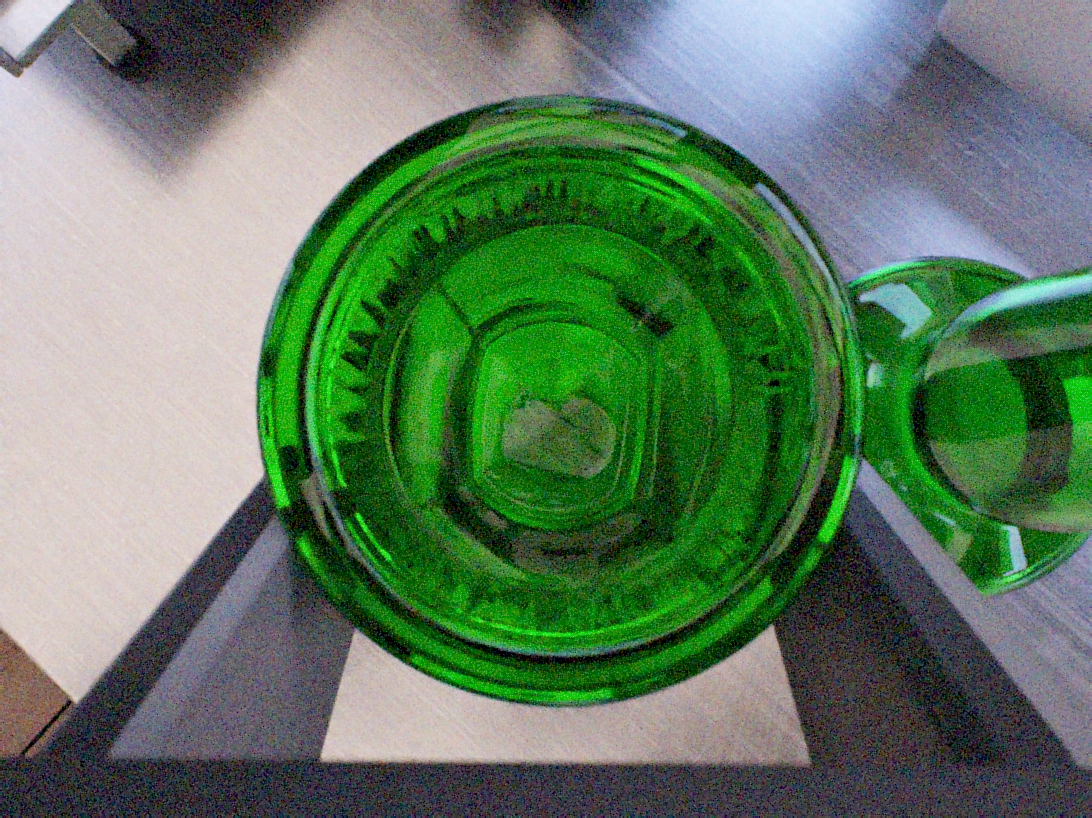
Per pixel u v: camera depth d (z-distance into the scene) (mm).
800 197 299
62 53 314
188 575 71
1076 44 301
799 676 89
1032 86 300
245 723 66
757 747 282
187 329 302
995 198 297
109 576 295
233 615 65
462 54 309
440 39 310
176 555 295
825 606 80
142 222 307
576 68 307
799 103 303
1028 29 302
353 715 287
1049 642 282
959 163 298
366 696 288
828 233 298
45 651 293
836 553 78
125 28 306
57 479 299
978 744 54
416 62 309
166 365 301
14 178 310
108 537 296
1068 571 284
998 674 59
